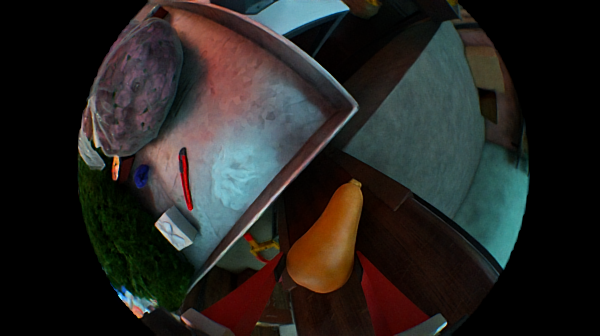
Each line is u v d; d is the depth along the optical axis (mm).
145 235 154
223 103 183
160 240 195
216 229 245
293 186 408
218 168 211
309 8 178
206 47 142
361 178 212
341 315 83
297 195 352
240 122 197
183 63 141
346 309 87
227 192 226
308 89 196
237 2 114
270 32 113
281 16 180
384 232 128
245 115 195
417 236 94
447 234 68
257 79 180
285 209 347
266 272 86
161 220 180
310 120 211
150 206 203
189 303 645
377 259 111
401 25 261
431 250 72
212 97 176
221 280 1334
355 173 231
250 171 221
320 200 265
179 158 189
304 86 194
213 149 201
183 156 188
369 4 549
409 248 92
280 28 193
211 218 236
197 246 254
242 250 1442
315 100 203
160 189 199
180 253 257
